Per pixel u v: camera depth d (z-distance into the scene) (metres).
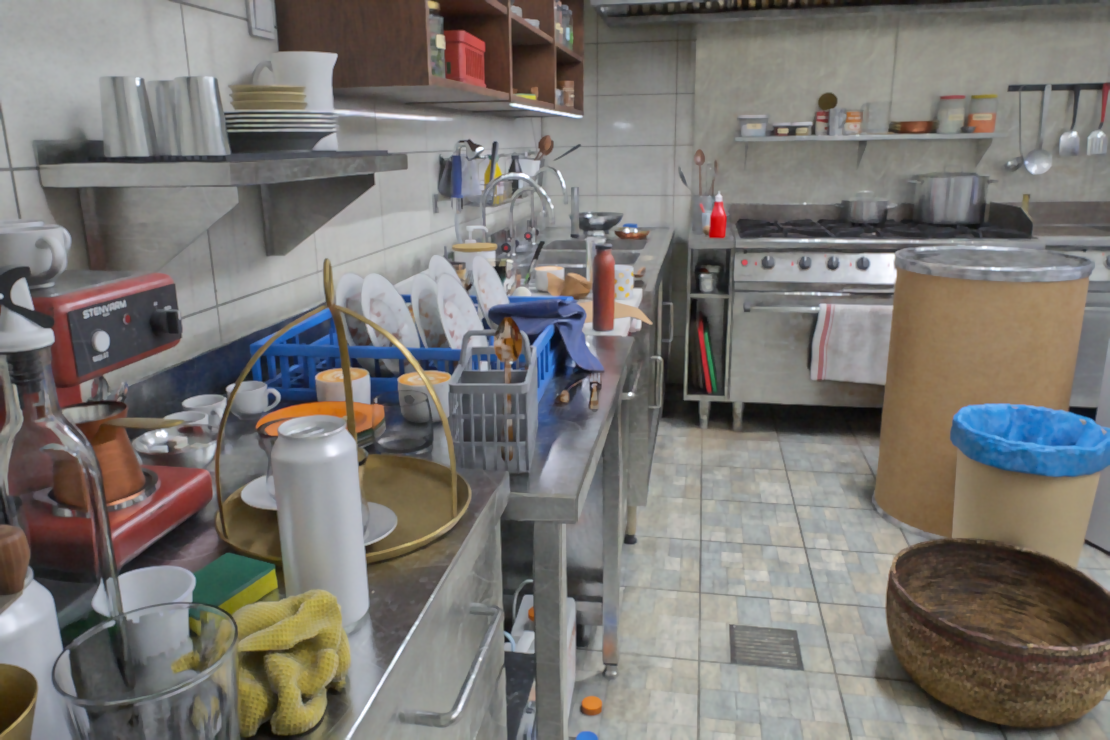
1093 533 2.643
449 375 1.326
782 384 3.604
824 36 3.934
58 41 1.085
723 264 4.259
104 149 1.087
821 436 3.684
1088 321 3.436
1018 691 1.759
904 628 1.929
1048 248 3.435
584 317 1.656
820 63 3.967
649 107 4.170
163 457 0.966
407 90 1.804
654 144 4.212
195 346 1.403
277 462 0.639
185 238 1.130
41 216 1.067
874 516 2.898
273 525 0.870
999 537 2.202
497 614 0.880
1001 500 2.174
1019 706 1.771
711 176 4.194
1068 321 2.496
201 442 1.057
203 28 1.395
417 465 1.007
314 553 0.650
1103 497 2.597
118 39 1.195
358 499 0.672
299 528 0.646
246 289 1.555
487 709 0.994
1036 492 2.122
